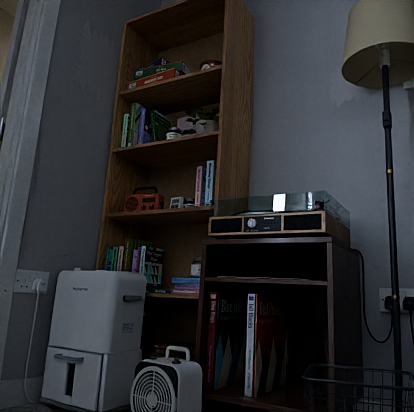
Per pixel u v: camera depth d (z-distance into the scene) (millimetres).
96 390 1384
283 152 1839
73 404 1416
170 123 2187
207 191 1710
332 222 1316
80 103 1861
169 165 2116
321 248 1362
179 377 1196
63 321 1528
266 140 1897
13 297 1515
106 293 1457
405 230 1519
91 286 1498
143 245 1877
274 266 1707
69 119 1800
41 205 1646
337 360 1169
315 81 1841
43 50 1689
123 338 1483
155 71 1981
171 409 1169
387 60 1514
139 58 2195
